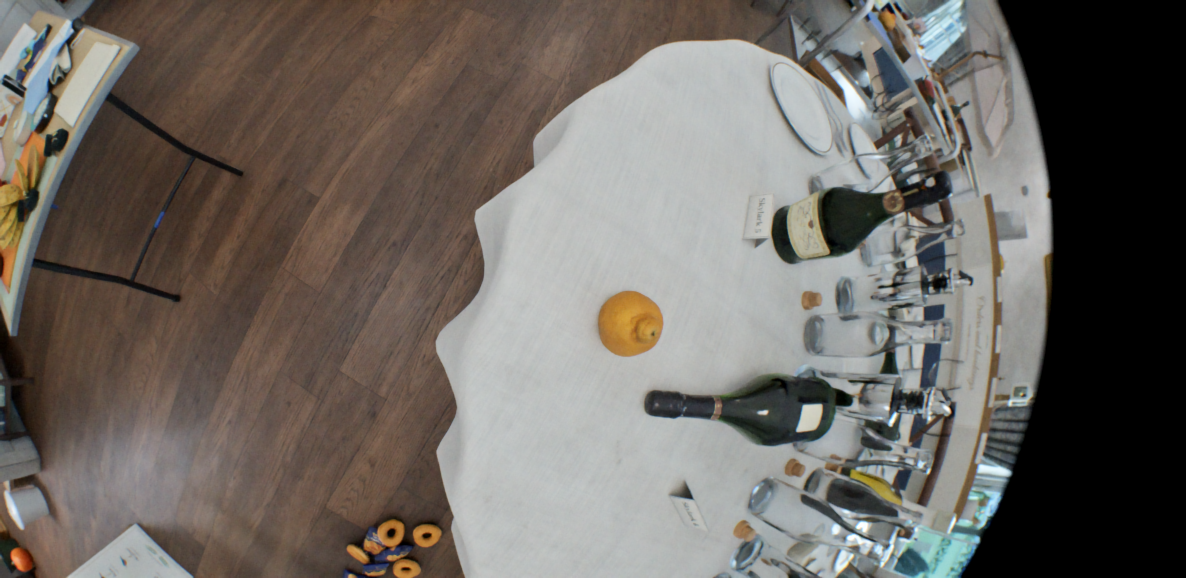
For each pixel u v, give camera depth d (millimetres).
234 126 1224
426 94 1244
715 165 394
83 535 807
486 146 1208
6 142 417
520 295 362
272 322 1093
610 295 363
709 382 344
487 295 380
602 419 339
